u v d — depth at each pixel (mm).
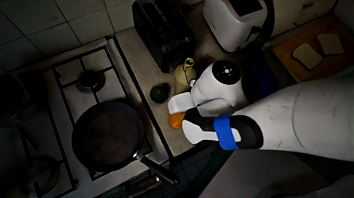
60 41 893
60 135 838
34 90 896
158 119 868
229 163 841
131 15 950
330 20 1078
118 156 775
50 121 855
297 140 310
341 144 254
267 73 896
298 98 305
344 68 986
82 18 845
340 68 985
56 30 838
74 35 899
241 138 372
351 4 1021
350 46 1004
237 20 818
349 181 493
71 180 746
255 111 359
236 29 844
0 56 823
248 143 365
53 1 733
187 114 525
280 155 860
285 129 320
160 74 937
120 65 952
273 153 861
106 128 808
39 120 854
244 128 361
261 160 850
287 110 316
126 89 914
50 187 771
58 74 908
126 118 824
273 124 335
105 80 924
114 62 956
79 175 791
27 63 912
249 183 819
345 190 478
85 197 767
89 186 780
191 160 1695
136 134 804
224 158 1495
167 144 847
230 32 874
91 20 874
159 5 882
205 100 610
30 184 758
